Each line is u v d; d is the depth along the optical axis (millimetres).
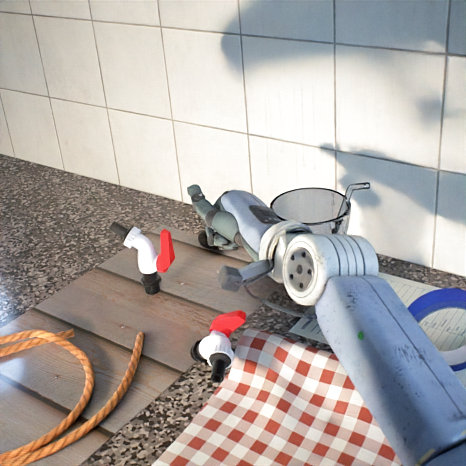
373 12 898
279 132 1067
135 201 1279
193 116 1156
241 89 1074
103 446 766
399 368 586
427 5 854
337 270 670
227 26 1039
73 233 1193
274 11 982
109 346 914
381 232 1037
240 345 831
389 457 712
